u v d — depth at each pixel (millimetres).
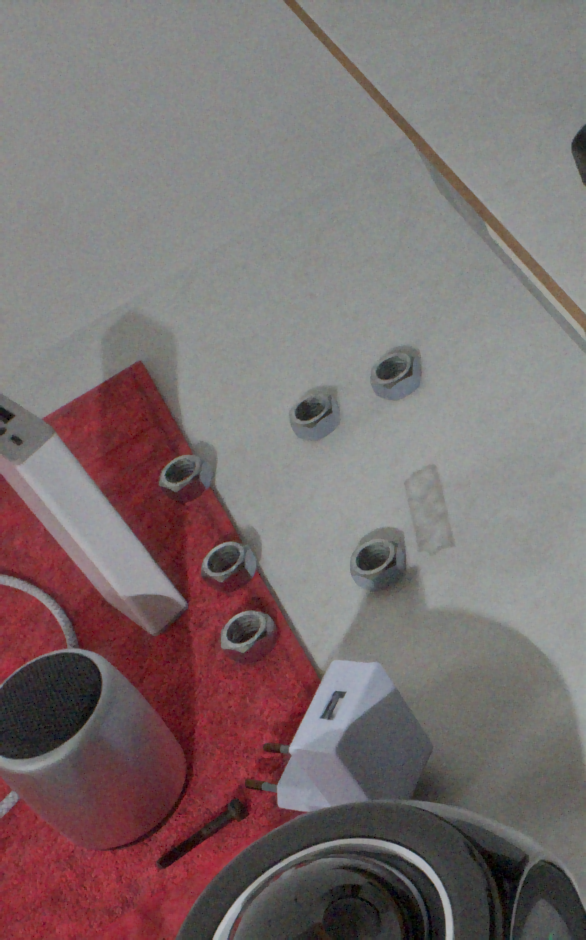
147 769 649
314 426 778
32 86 806
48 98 813
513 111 622
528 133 612
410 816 504
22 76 801
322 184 905
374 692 601
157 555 769
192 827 670
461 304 811
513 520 718
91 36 803
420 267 837
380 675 604
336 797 616
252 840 657
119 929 652
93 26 801
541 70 632
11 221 844
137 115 838
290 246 881
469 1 675
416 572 718
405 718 622
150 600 725
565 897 538
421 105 643
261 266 879
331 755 586
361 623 711
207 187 878
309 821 515
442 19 673
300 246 879
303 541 751
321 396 787
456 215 853
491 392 769
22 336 886
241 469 792
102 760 630
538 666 668
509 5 664
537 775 638
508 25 656
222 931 502
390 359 788
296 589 735
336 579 731
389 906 473
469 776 648
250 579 737
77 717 625
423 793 650
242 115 861
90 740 623
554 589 689
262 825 660
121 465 814
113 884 666
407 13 684
